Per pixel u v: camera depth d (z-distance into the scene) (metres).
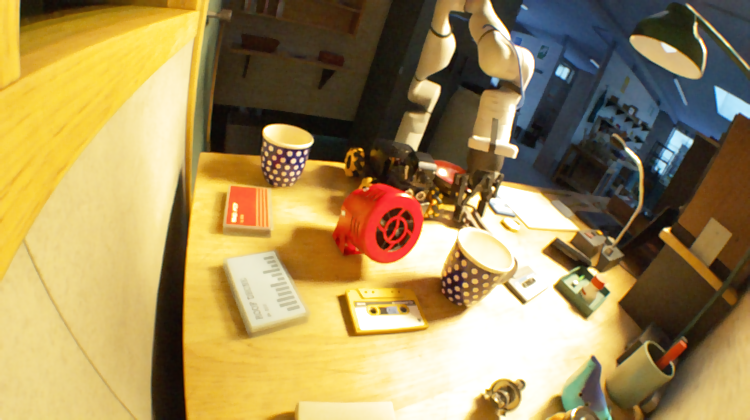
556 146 4.387
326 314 0.358
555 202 0.975
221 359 0.265
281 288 0.347
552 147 4.454
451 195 0.607
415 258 0.505
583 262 0.617
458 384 0.322
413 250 0.522
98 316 0.139
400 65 1.864
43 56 0.070
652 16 0.286
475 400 0.307
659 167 5.781
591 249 0.710
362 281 0.424
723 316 0.364
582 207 1.114
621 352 0.434
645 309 0.511
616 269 0.728
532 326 0.441
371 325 0.354
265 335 0.307
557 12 3.884
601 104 3.826
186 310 0.294
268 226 0.431
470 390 0.318
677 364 0.420
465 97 1.771
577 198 1.202
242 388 0.249
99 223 0.151
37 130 0.065
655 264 0.503
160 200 0.362
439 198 0.591
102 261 0.154
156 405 0.239
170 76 0.341
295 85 2.109
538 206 0.908
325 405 0.241
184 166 0.625
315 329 0.335
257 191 0.493
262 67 1.939
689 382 0.282
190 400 0.219
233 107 2.344
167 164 0.402
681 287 0.443
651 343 0.334
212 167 0.539
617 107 4.071
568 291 0.533
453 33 1.833
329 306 0.370
